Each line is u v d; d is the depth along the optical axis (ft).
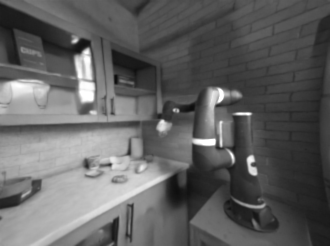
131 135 5.250
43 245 1.983
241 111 3.509
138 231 3.064
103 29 4.633
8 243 1.974
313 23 2.907
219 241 2.222
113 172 3.679
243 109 3.483
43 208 2.501
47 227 2.117
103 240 2.608
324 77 2.571
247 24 3.460
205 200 4.157
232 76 3.614
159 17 4.919
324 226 2.938
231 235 2.276
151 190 3.278
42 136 3.560
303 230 2.486
